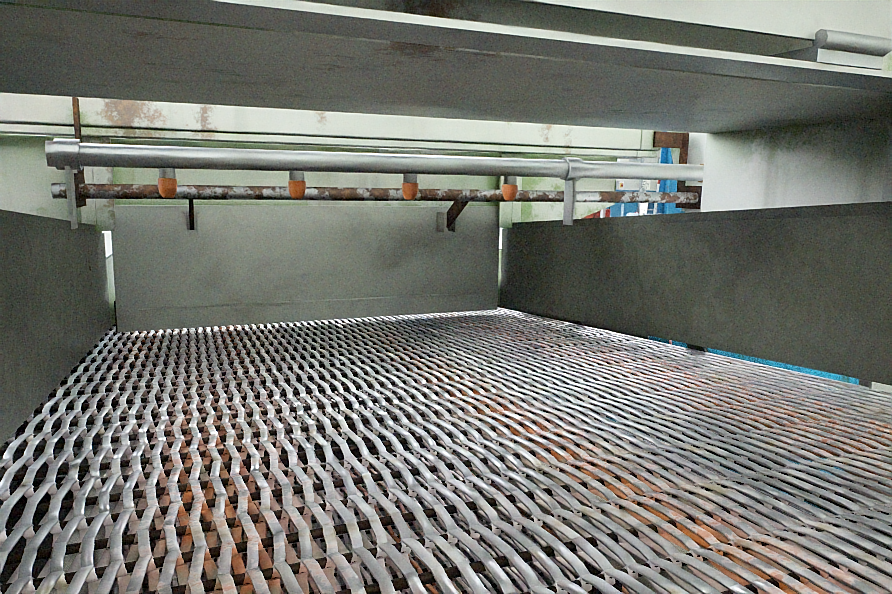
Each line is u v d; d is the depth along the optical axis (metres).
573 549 0.296
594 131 1.136
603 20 0.401
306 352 0.790
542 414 0.502
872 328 0.535
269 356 0.794
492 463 0.398
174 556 0.284
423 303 1.118
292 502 0.360
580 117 0.722
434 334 0.921
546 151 1.112
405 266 1.095
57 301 0.585
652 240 0.785
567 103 0.601
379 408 0.525
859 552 0.280
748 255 0.651
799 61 0.407
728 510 0.330
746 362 0.692
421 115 0.732
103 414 0.521
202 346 0.851
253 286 1.008
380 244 1.073
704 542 0.307
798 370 6.125
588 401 0.541
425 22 0.316
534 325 1.003
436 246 1.110
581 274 0.931
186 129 0.898
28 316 0.480
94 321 0.796
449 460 0.406
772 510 0.322
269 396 0.593
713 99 0.556
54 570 0.274
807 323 0.592
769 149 0.808
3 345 0.414
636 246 0.814
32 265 0.499
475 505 0.343
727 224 0.674
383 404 0.540
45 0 0.285
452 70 0.437
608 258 0.869
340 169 0.826
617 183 11.757
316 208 1.025
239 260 0.994
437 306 1.128
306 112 0.952
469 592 0.675
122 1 0.284
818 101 0.557
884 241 0.523
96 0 0.284
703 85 0.481
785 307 0.613
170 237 0.953
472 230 1.130
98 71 0.468
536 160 0.928
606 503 0.334
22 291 0.466
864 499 0.334
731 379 0.611
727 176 0.873
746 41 0.444
